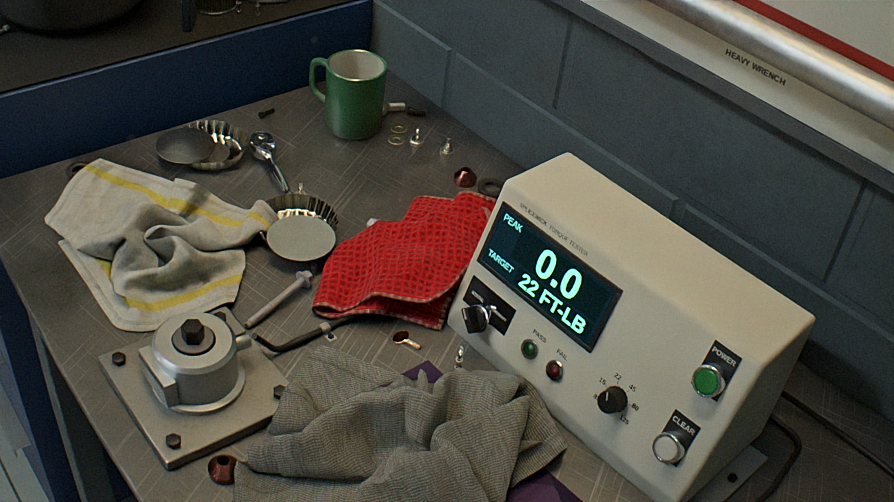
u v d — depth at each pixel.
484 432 0.757
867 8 0.785
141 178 1.099
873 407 0.872
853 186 0.855
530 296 0.872
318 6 1.360
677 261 0.824
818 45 0.800
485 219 1.070
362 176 1.168
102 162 1.111
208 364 0.769
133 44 1.195
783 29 0.823
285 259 1.009
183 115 1.253
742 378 0.718
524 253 0.883
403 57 1.389
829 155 0.840
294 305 0.946
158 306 0.909
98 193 1.059
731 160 0.967
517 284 0.884
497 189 1.176
